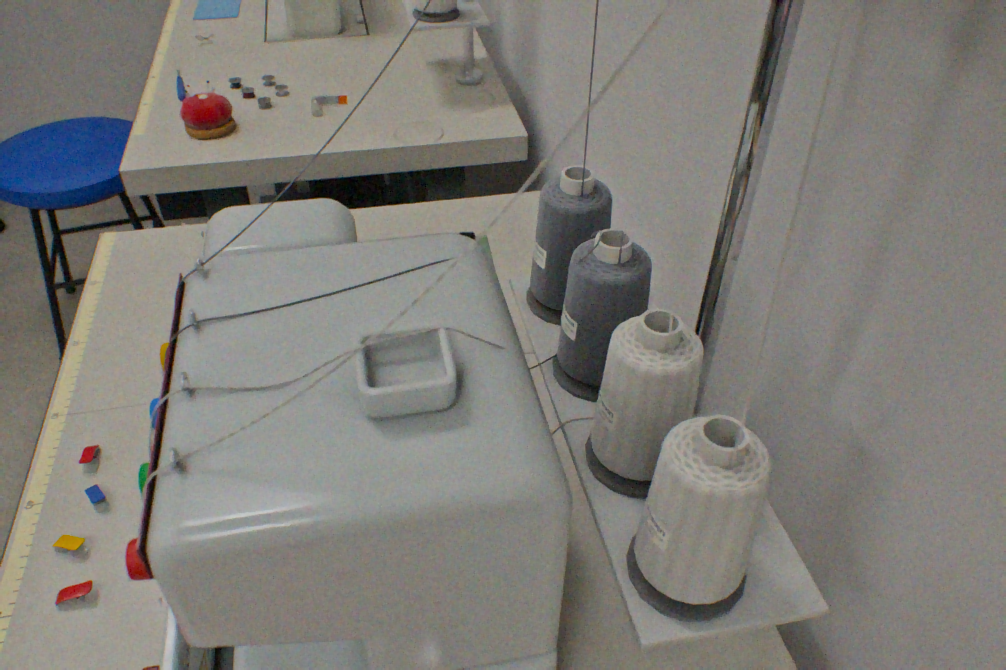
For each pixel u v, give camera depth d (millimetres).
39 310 2023
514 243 928
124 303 838
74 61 2244
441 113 1181
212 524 327
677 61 707
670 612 439
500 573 376
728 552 405
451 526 345
